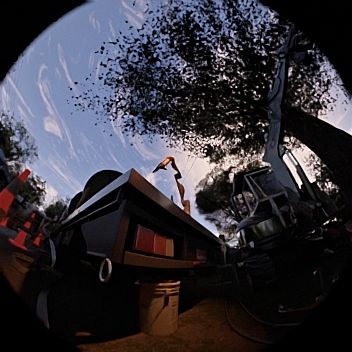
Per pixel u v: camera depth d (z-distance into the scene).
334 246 0.396
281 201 1.777
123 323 0.362
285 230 1.134
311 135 2.142
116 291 1.076
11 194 0.354
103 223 0.609
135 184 0.631
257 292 0.711
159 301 0.444
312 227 0.568
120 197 0.586
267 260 0.878
